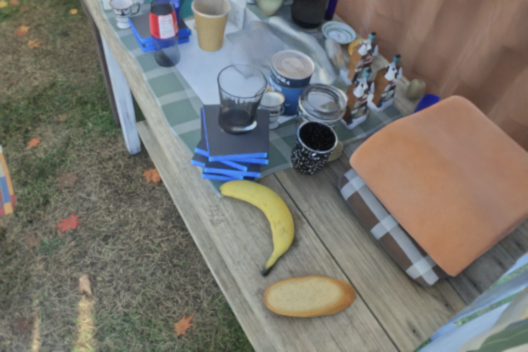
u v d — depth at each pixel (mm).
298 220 683
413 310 612
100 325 1200
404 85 956
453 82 900
